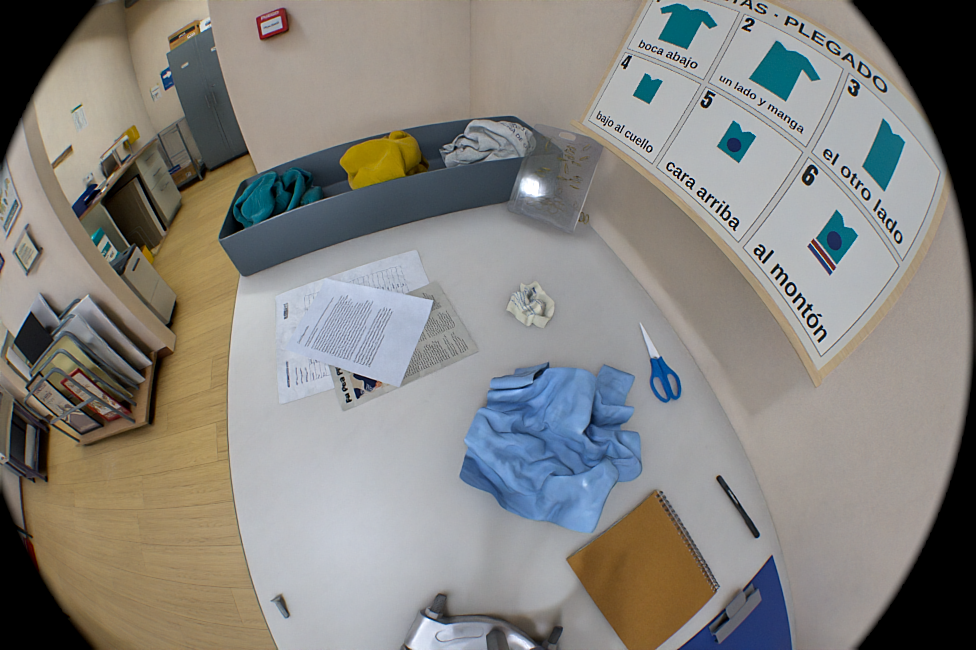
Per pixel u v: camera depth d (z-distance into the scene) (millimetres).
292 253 549
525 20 485
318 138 872
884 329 110
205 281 1557
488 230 598
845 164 95
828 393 199
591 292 515
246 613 623
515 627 240
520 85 643
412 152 550
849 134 77
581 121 369
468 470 334
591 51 387
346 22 572
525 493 325
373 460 363
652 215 447
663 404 402
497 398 383
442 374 431
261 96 651
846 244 117
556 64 488
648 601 244
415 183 539
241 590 681
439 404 407
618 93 302
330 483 342
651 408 400
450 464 364
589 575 276
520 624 249
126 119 1244
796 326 176
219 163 2567
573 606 259
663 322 483
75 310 609
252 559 267
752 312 312
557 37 437
